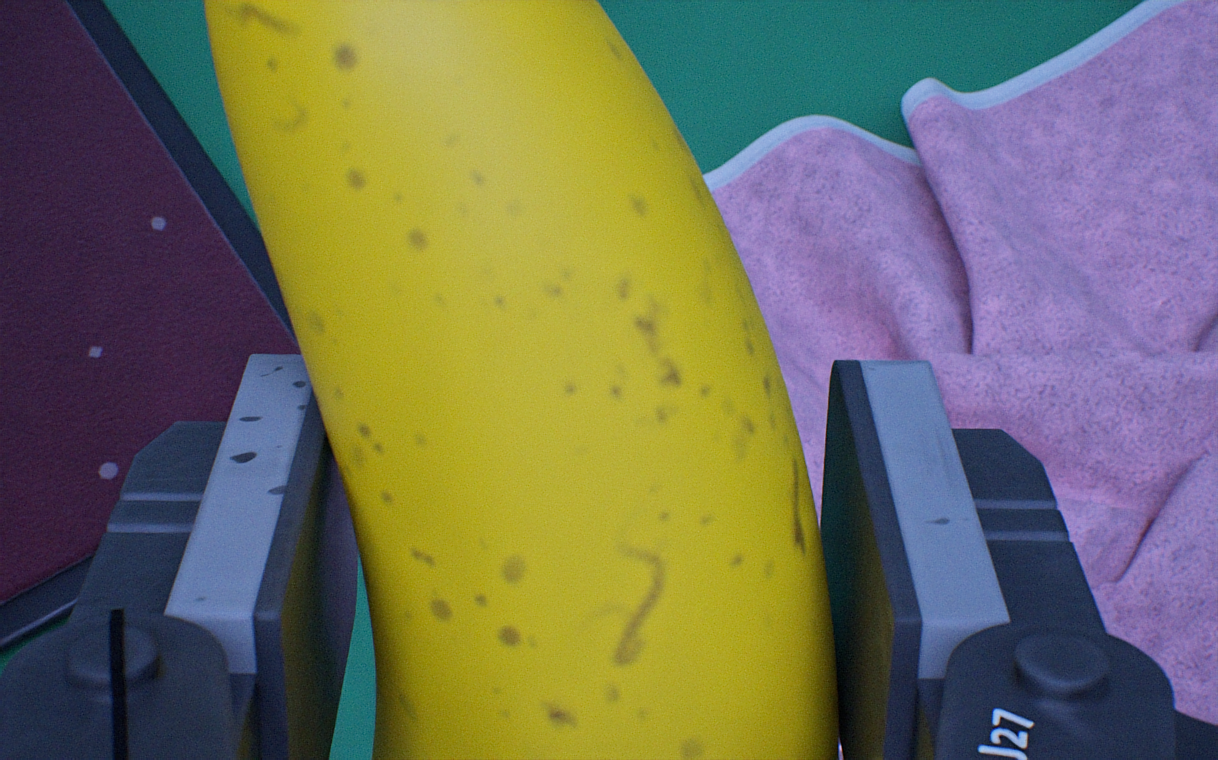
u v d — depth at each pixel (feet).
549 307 0.425
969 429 0.504
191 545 0.428
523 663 0.442
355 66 0.423
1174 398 1.455
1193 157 1.644
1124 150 1.654
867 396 0.490
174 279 1.576
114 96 1.664
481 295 0.425
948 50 1.726
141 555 0.449
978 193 1.558
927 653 0.410
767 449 0.449
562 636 0.439
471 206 0.422
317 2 0.425
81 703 0.374
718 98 1.704
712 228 0.449
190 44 1.738
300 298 0.449
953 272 1.589
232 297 1.567
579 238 0.425
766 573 0.447
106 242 1.593
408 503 0.446
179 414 1.516
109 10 1.757
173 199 1.613
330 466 0.482
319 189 0.432
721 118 1.693
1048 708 0.377
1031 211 1.621
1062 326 1.527
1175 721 0.402
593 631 0.439
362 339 0.438
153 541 0.454
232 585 0.415
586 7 0.443
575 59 0.430
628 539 0.435
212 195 1.627
